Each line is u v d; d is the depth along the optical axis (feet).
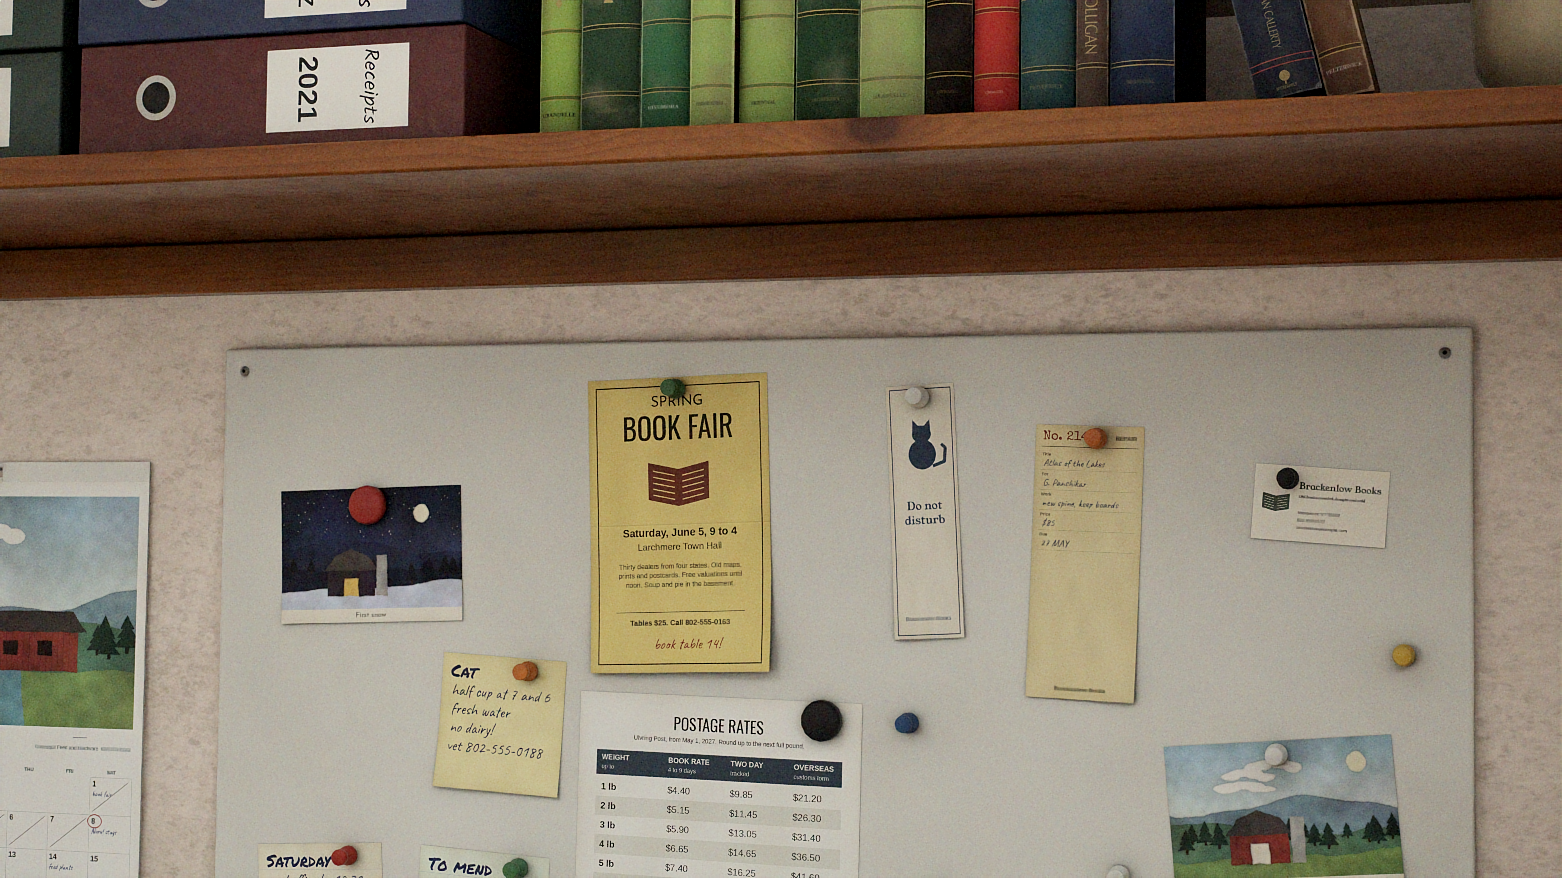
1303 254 5.440
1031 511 5.622
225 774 6.218
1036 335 5.642
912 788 5.673
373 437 6.141
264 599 6.210
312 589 6.166
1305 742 5.407
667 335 5.958
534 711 5.968
